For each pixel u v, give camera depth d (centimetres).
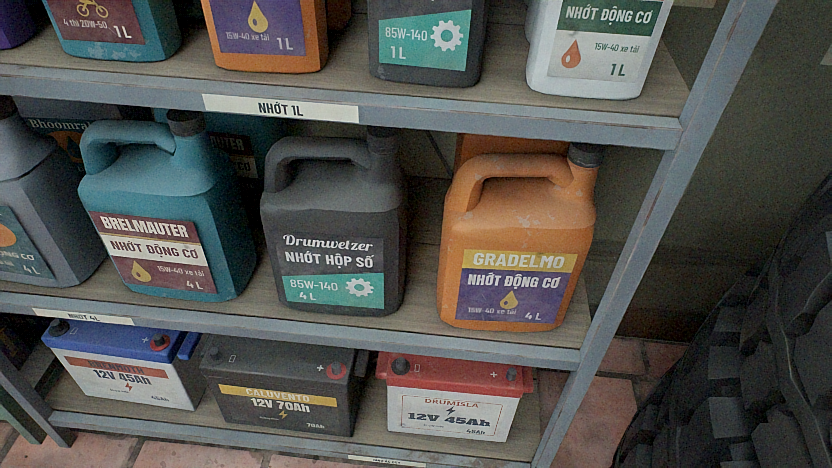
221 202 70.8
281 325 78.5
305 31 51.1
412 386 94.2
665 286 125.9
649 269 122.6
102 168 69.8
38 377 113.2
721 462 64.3
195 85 52.0
